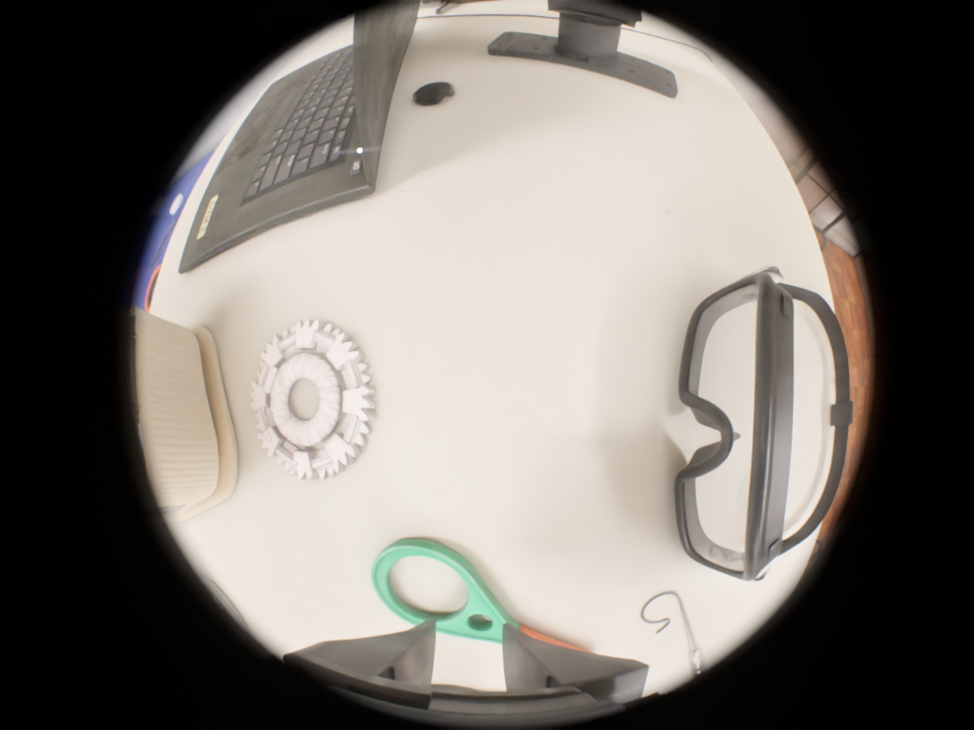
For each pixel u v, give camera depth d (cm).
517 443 17.3
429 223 19.7
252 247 20.4
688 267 18.6
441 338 18.4
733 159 20.4
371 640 5.8
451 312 18.6
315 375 17.4
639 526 16.2
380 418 17.8
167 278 21.2
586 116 21.1
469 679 14.4
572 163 20.2
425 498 17.0
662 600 15.1
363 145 14.8
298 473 16.5
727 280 18.4
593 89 21.9
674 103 21.7
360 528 16.7
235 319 19.4
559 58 21.9
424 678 6.4
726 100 22.4
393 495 17.0
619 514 16.4
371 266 19.4
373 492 17.1
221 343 19.1
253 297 19.6
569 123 21.0
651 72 21.5
